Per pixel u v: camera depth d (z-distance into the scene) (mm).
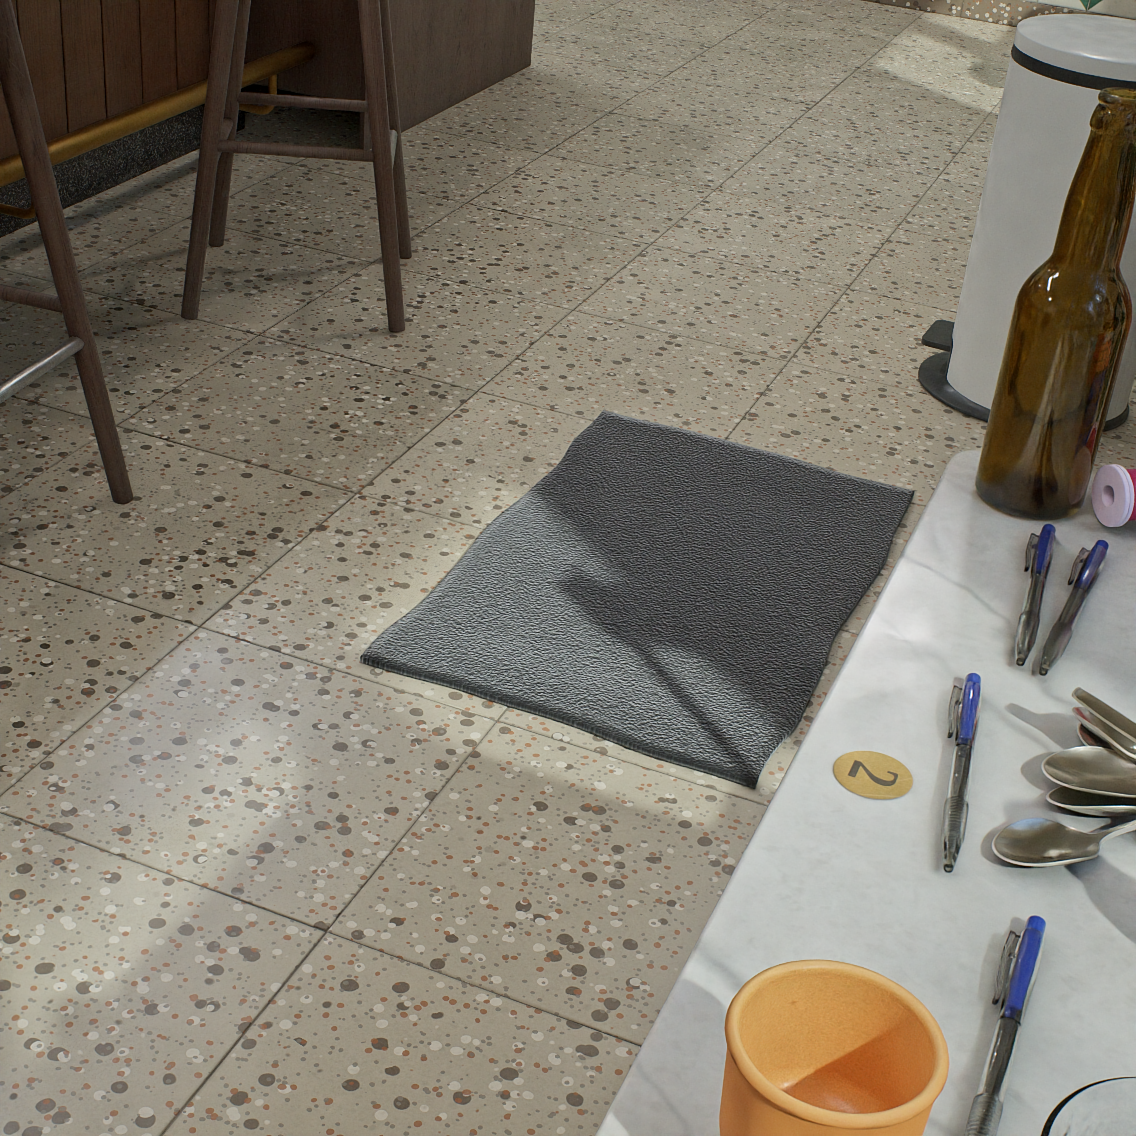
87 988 1616
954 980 648
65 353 2212
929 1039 512
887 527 2498
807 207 3726
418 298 3109
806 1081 551
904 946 661
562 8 5089
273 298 3053
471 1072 1568
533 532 2399
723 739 2020
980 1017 632
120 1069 1536
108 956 1653
